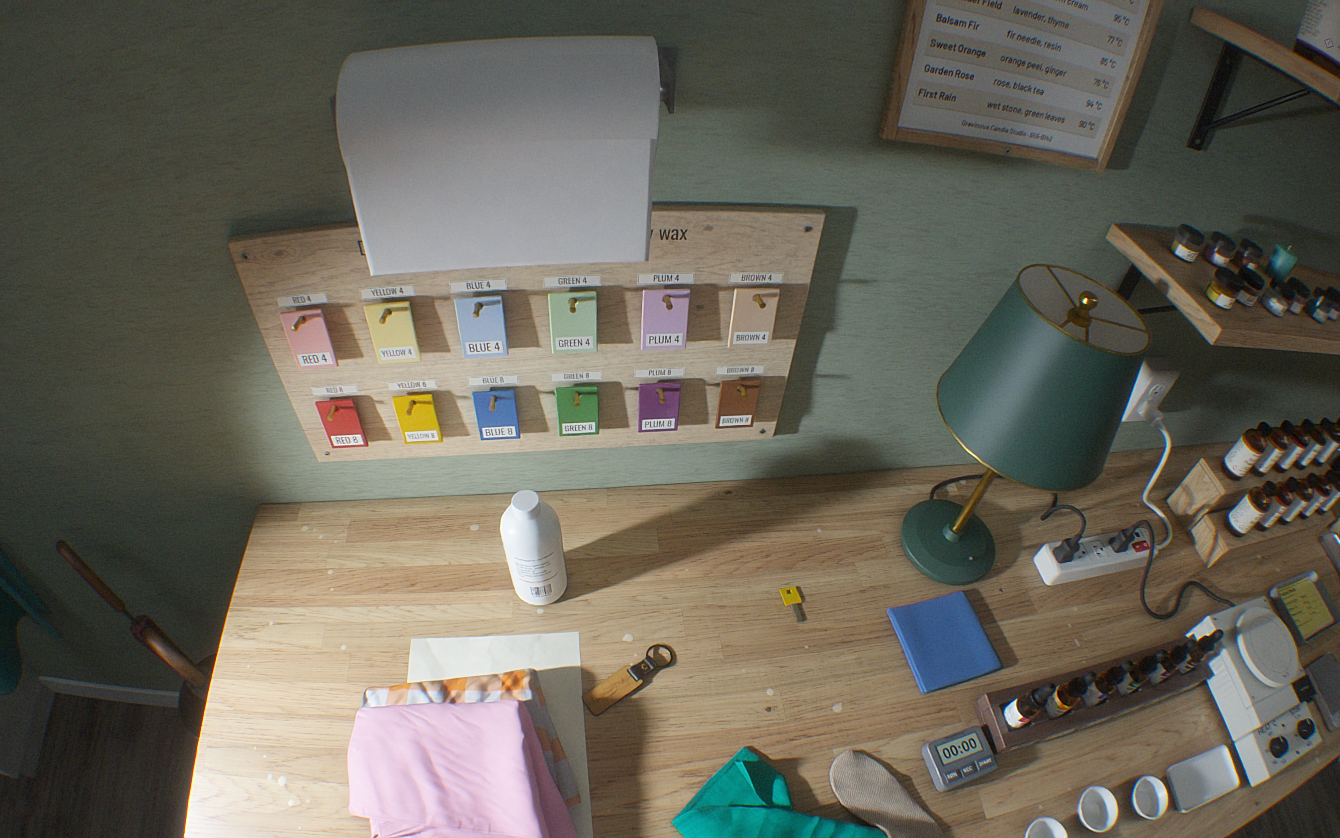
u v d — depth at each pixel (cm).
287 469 81.8
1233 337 54.0
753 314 69.4
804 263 67.1
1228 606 81.8
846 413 88.1
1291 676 62.7
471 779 60.4
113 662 122.2
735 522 89.9
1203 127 56.6
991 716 67.7
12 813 104.2
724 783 64.8
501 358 71.4
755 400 79.3
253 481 82.5
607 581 82.1
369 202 43.1
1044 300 67.8
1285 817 125.5
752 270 67.0
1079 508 95.2
